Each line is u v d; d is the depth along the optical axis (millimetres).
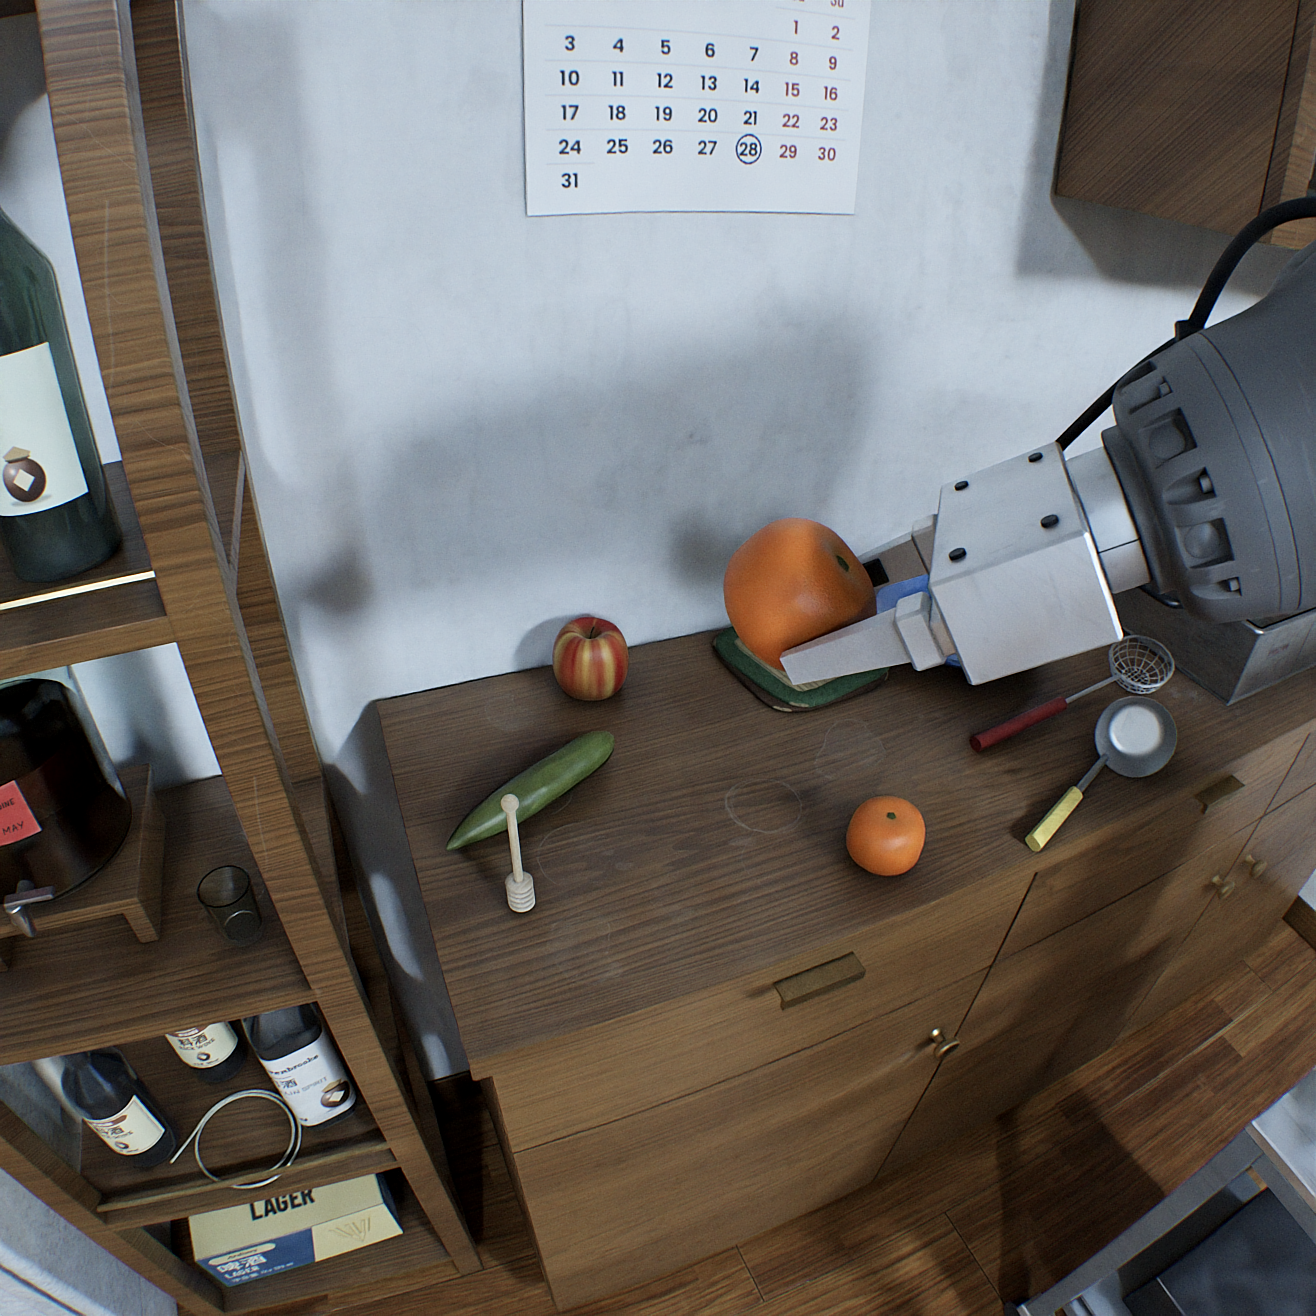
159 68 444
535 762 755
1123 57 657
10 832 518
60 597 387
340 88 536
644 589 894
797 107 664
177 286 527
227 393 583
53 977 582
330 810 829
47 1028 543
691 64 613
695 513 867
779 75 642
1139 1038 1368
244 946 629
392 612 795
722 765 756
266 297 600
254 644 701
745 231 719
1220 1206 906
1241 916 1200
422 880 637
